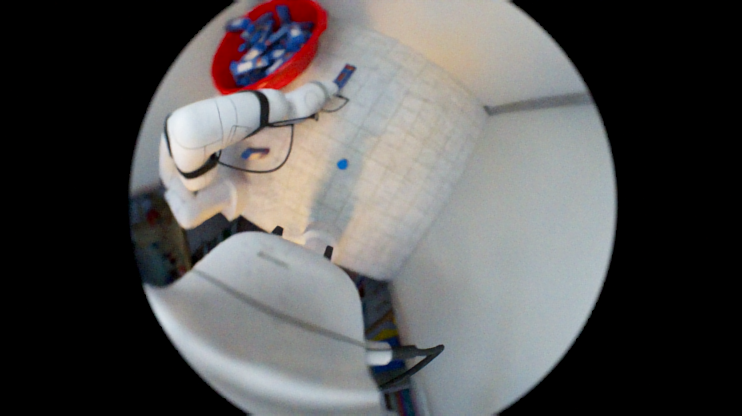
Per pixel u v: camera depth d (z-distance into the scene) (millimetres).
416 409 289
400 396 423
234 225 1236
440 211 529
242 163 400
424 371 214
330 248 87
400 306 464
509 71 195
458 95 403
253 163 407
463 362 163
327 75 352
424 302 383
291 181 444
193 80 154
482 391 83
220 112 102
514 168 283
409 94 397
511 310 158
